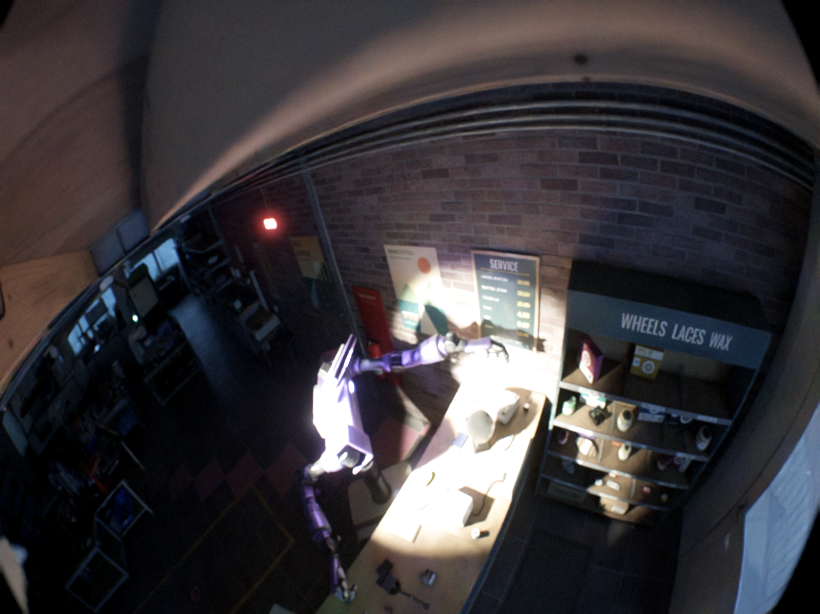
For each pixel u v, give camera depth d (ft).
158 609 4.952
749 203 1.773
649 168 3.015
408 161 5.865
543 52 1.451
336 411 5.319
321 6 0.258
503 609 5.007
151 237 5.127
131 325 15.689
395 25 0.229
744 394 2.092
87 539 4.428
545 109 3.735
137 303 15.279
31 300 0.990
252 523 8.415
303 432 11.551
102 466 7.070
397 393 10.903
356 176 6.987
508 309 5.947
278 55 0.335
